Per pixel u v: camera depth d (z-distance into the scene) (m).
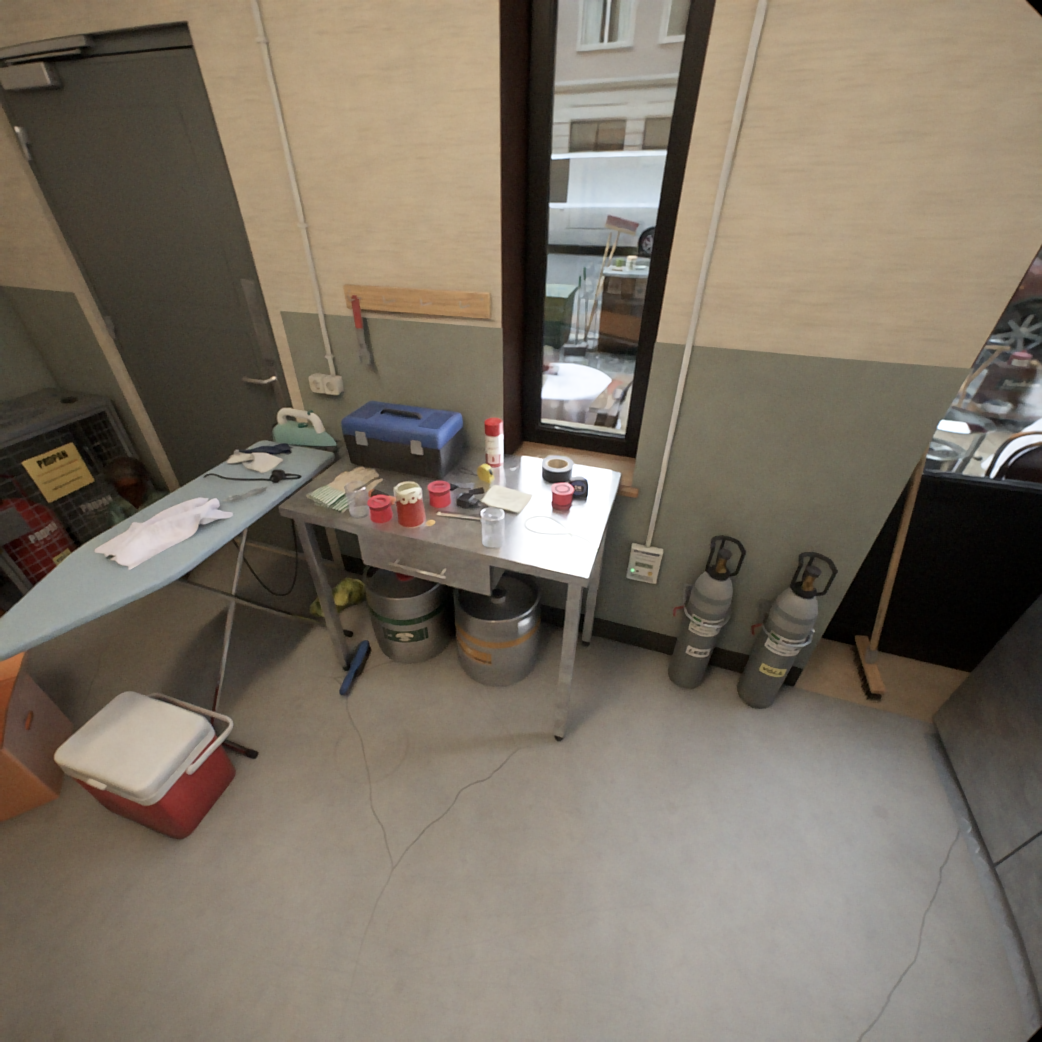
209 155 1.685
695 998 1.280
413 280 1.646
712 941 1.372
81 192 1.948
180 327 2.159
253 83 1.481
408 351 1.801
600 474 1.763
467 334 1.687
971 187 1.094
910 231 1.165
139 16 1.491
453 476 1.758
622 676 2.097
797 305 1.317
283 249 1.747
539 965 1.331
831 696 2.007
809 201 1.195
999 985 1.298
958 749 1.706
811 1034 1.230
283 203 1.653
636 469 1.748
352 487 1.664
